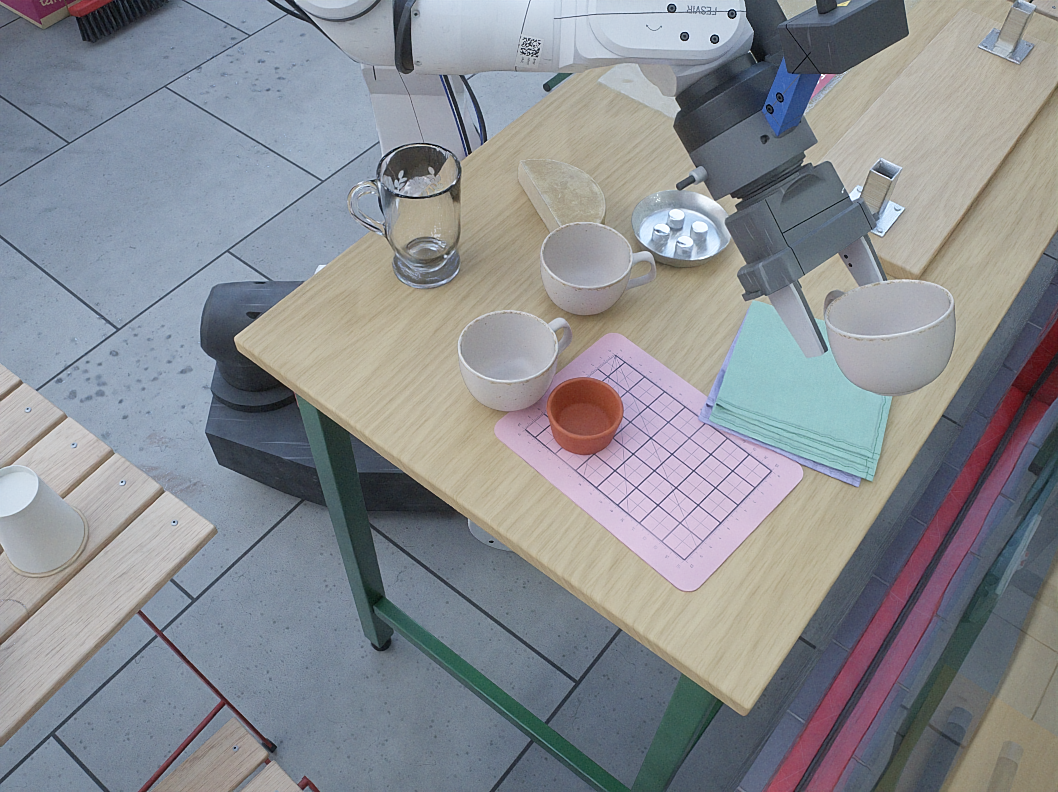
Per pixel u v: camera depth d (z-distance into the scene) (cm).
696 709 89.6
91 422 185.7
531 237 105.2
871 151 112.5
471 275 101.6
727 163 69.8
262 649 159.4
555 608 165.1
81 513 92.2
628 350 95.7
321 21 67.9
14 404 100.1
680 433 89.9
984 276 103.5
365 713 153.5
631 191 110.1
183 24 267.2
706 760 150.2
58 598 87.2
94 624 85.8
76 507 93.0
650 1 66.0
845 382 93.2
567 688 156.8
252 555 169.7
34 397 100.7
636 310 99.2
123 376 192.6
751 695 75.3
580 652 160.5
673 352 96.0
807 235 70.7
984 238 107.1
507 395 86.0
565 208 103.9
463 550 171.3
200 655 158.4
